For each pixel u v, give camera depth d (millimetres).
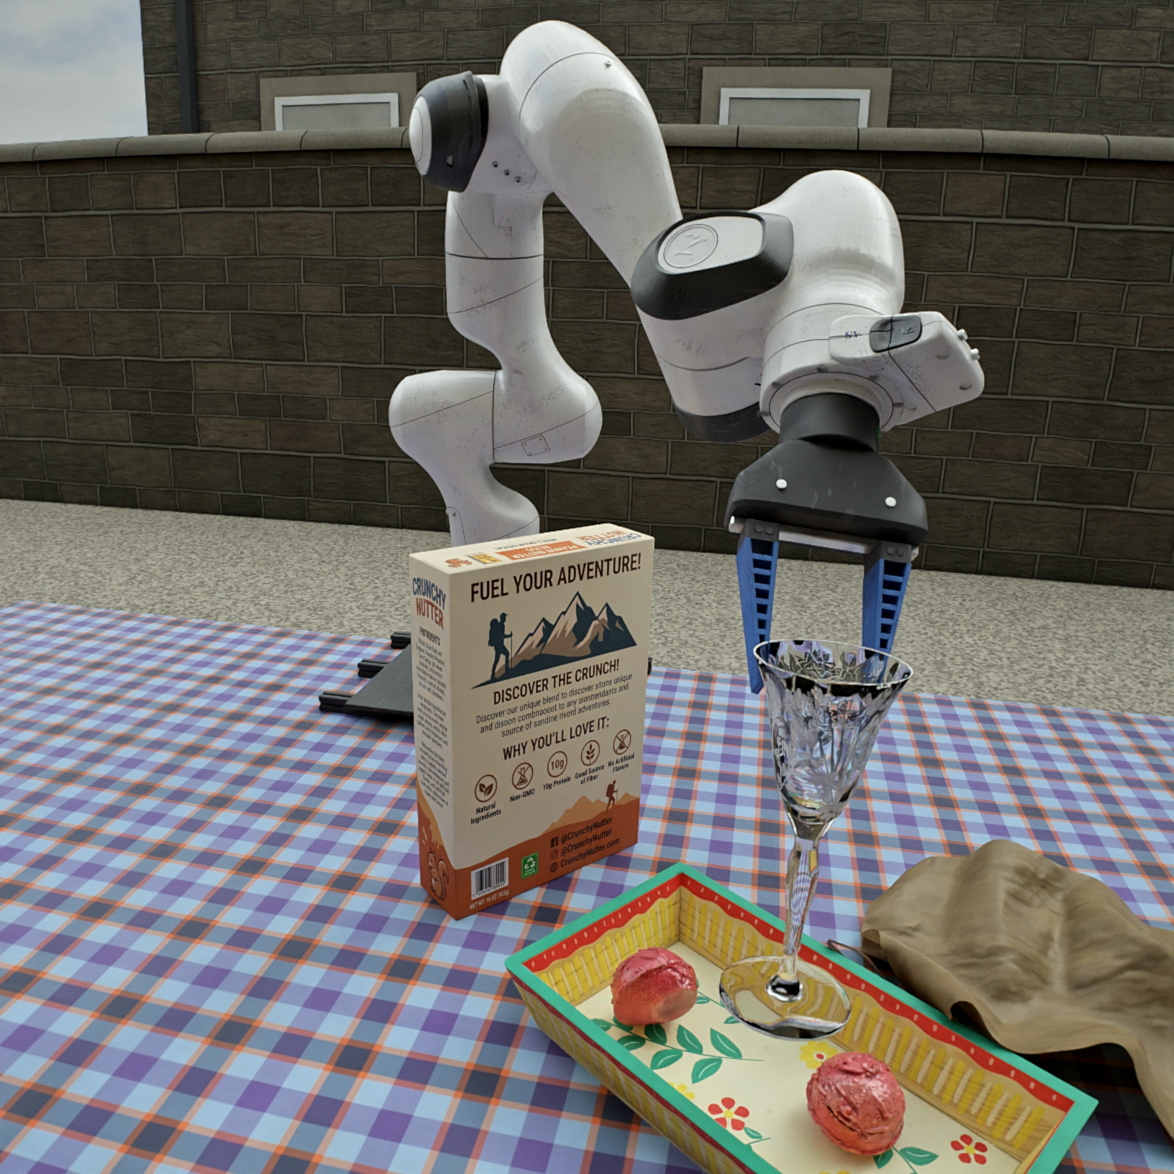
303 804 919
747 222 577
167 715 1101
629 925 699
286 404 5068
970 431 4419
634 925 702
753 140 4205
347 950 712
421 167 864
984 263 4189
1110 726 1151
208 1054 603
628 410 4714
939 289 4260
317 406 5036
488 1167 531
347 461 5097
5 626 1373
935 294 4270
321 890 785
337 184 4658
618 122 700
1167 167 3919
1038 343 4243
